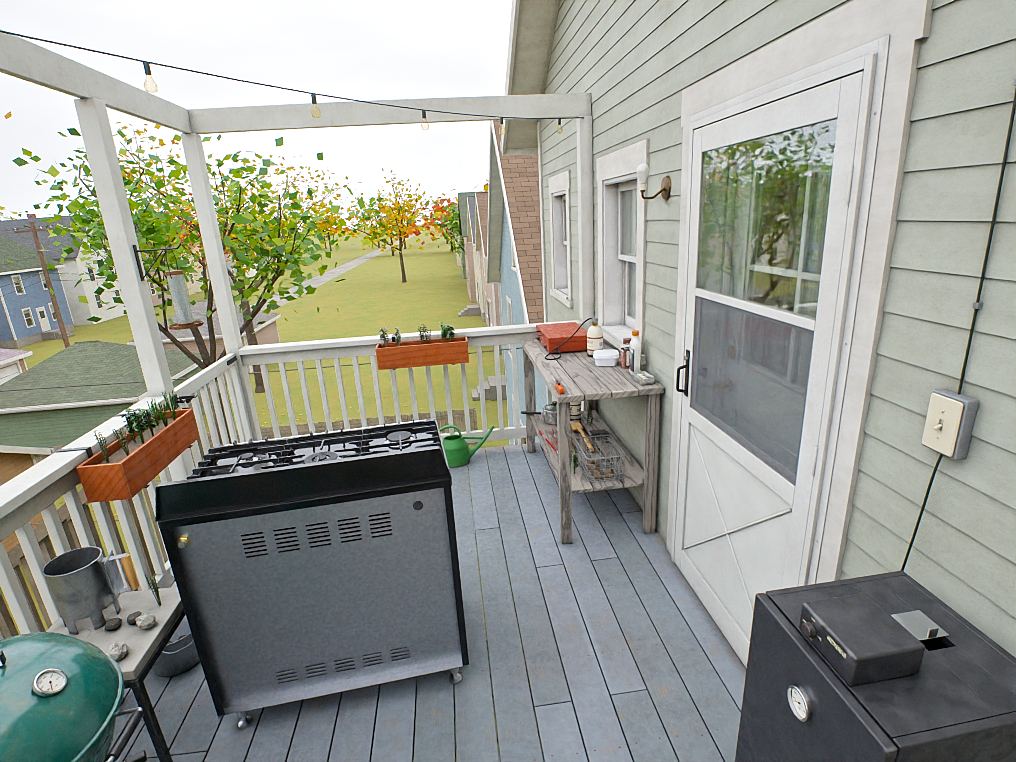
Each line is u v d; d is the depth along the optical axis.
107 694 1.174
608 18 2.993
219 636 1.765
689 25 2.072
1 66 1.782
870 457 1.351
